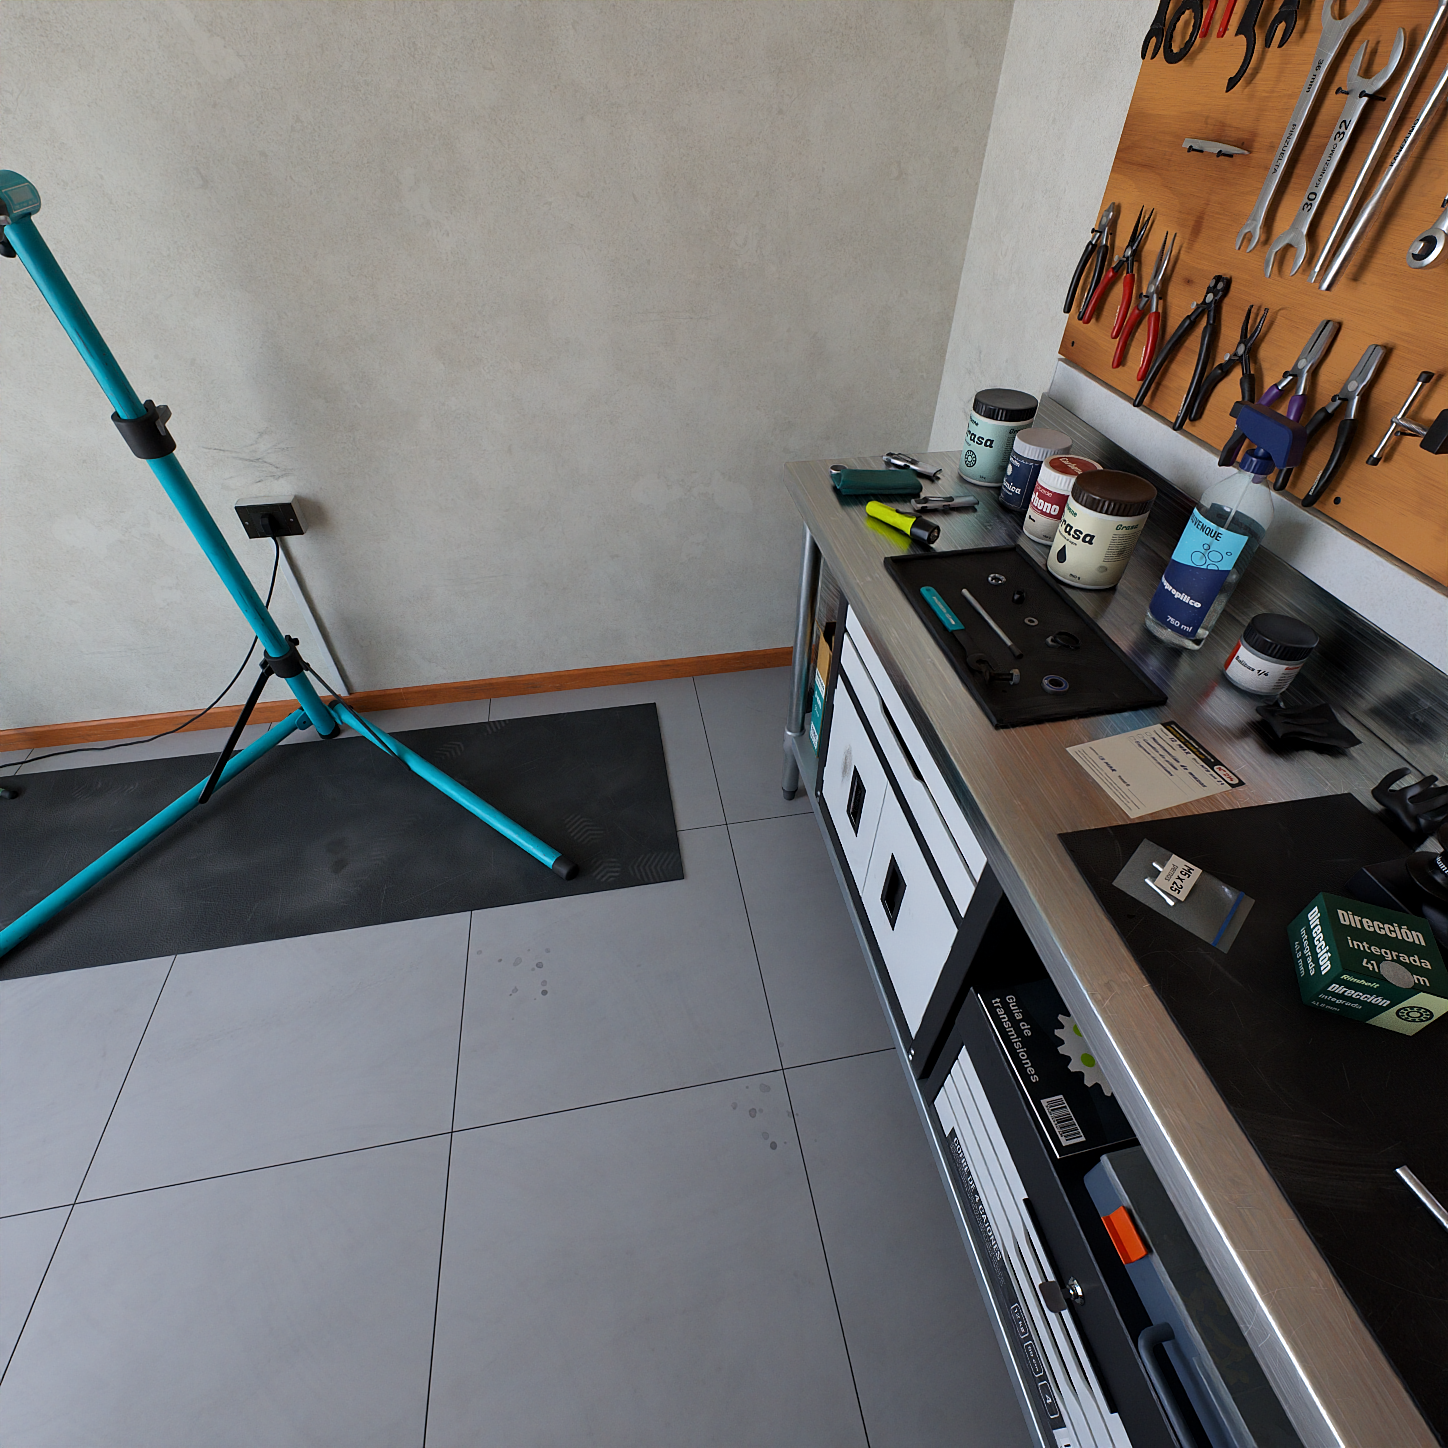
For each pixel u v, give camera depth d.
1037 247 1.355
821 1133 1.308
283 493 1.680
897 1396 1.053
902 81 1.384
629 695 2.187
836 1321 1.114
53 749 1.996
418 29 1.220
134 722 2.001
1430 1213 0.478
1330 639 0.862
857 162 1.457
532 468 1.746
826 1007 1.480
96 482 1.592
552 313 1.536
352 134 1.292
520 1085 1.363
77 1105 1.330
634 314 1.565
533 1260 1.167
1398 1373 0.422
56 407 1.485
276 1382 1.057
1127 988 0.597
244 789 1.890
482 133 1.323
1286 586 0.910
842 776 1.358
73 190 1.274
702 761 1.988
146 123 1.235
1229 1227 0.476
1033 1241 0.828
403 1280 1.146
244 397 1.535
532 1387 1.056
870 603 1.010
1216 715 0.846
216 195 1.313
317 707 1.944
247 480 1.647
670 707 2.149
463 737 2.040
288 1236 1.187
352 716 1.975
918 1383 1.063
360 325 1.487
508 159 1.354
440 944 1.575
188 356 1.468
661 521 1.901
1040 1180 0.789
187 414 1.537
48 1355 1.076
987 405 1.204
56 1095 1.342
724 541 1.974
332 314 1.466
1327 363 0.832
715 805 1.872
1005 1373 1.072
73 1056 1.394
